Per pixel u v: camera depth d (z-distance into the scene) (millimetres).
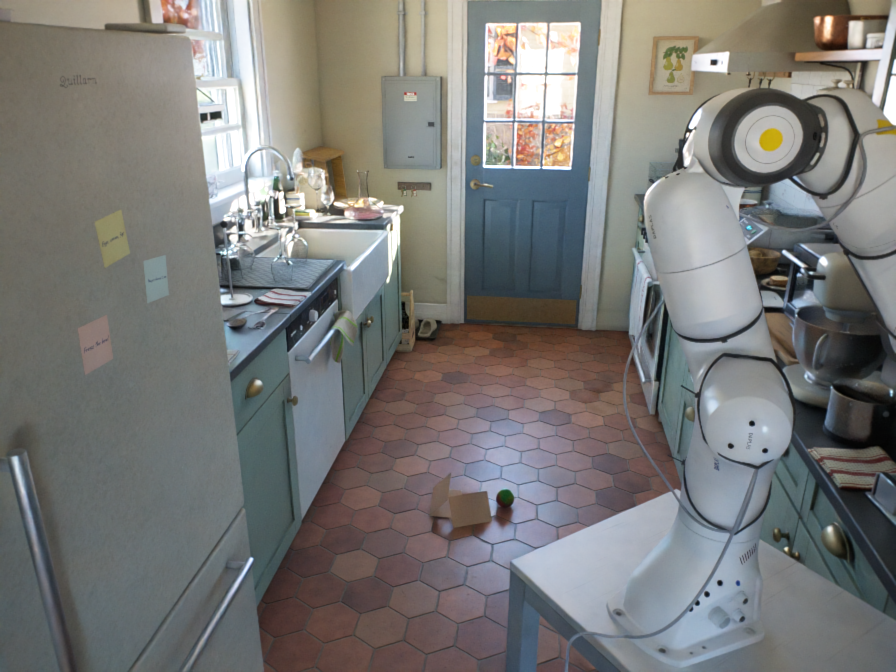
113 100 1133
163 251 1307
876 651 950
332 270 2759
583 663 2105
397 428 3466
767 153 736
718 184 832
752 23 3009
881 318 964
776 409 808
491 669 2083
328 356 2801
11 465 882
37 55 960
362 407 3401
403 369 4138
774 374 876
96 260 1110
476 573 2477
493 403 3728
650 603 960
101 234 1119
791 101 733
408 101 4317
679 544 985
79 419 1088
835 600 1040
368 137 4525
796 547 1591
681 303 864
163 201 1298
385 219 3672
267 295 2417
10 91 915
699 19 4031
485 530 2706
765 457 820
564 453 3243
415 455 3231
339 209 3925
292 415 2407
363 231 3587
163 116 1284
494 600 2352
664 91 4173
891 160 775
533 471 3100
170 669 1413
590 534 1186
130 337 1215
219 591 1623
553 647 2162
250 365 2029
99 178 1108
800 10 2930
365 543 2632
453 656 2129
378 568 2501
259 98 3507
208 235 1481
